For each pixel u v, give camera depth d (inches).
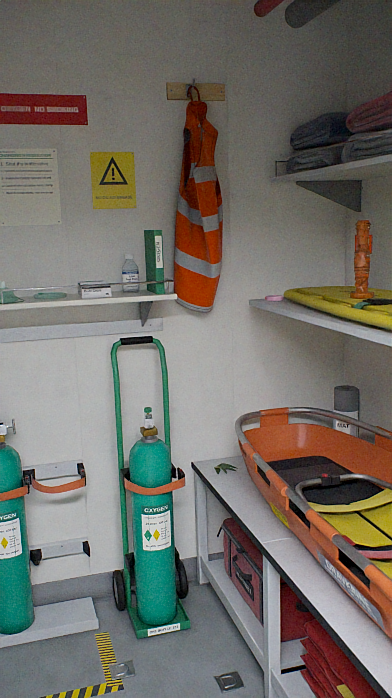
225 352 103.49
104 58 90.90
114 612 100.00
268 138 99.46
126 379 99.71
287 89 98.98
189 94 91.64
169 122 94.89
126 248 96.28
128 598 100.01
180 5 92.53
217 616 98.14
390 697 51.45
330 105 101.33
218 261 93.66
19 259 92.32
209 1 93.55
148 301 92.33
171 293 90.90
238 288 102.26
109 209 94.63
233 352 103.87
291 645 84.57
